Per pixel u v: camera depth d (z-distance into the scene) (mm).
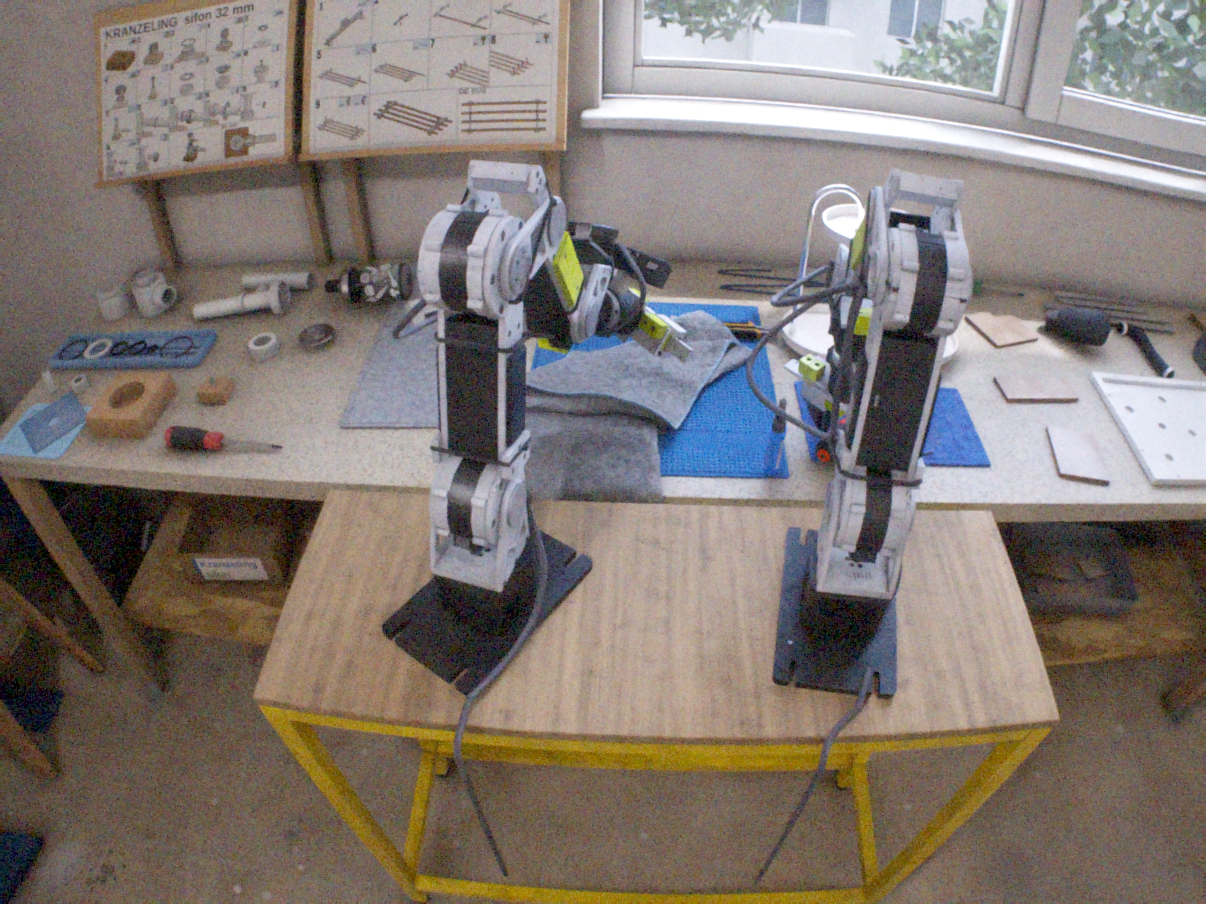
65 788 1318
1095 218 1321
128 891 1175
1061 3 1102
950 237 583
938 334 609
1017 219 1345
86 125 1241
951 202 600
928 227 685
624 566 855
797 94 1305
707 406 1113
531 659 762
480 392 667
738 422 1087
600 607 813
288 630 774
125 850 1237
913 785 1431
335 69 1124
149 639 1649
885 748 716
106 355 1217
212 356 1213
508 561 739
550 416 1080
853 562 749
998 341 1254
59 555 1212
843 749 715
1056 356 1241
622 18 1227
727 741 700
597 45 1186
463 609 767
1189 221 1293
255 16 1088
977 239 1383
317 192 1353
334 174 1348
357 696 719
